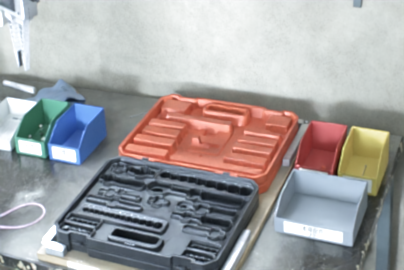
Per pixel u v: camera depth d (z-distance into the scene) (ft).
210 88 8.640
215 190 7.010
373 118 8.033
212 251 6.391
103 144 8.146
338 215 6.898
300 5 7.919
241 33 8.273
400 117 7.916
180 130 7.885
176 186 7.113
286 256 6.526
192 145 7.719
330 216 6.895
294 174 7.153
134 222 6.759
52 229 6.817
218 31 8.367
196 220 6.664
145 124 8.053
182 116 8.058
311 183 7.118
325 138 7.704
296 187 7.191
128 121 8.488
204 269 6.175
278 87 8.324
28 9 6.108
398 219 8.313
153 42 8.714
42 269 6.651
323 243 6.628
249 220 6.800
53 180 7.665
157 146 7.682
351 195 7.005
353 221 6.814
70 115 8.242
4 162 7.988
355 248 6.544
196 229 6.594
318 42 7.981
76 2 8.918
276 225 6.777
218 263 6.220
